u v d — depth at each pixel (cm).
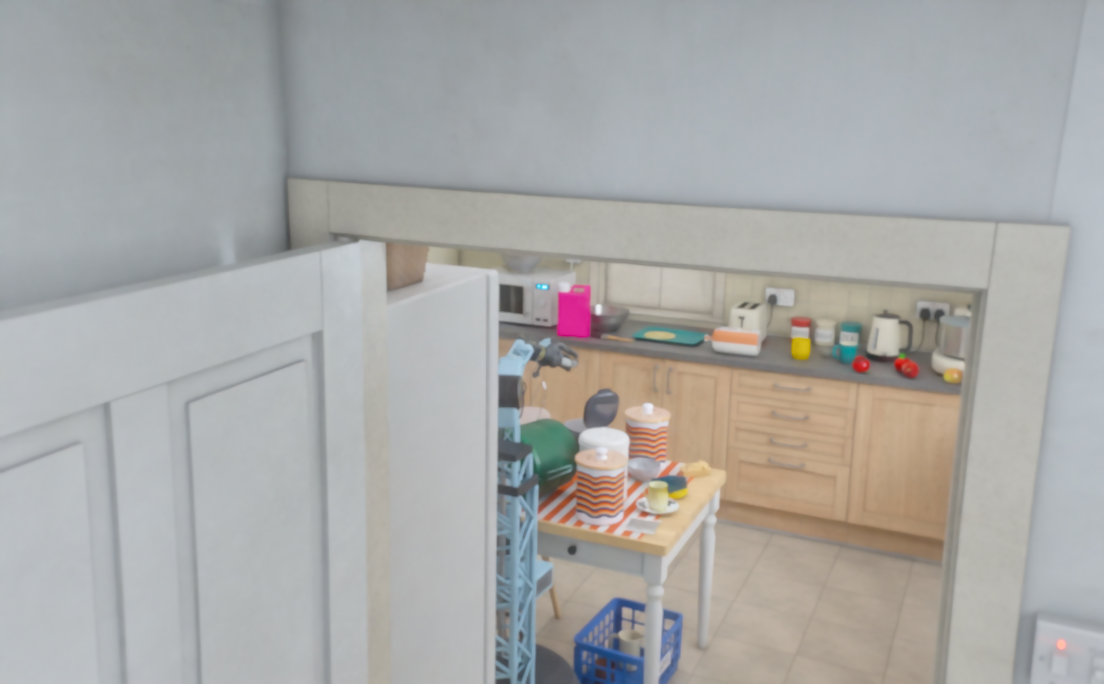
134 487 120.1
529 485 328.2
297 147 156.5
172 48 135.4
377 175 152.1
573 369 575.9
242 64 147.1
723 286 590.6
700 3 129.0
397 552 210.2
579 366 574.1
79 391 111.5
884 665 434.7
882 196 125.4
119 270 131.4
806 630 458.9
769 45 126.9
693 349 552.0
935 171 122.6
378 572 178.7
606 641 445.4
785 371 524.5
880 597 490.0
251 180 151.1
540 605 473.8
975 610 130.0
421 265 218.0
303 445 148.1
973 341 128.4
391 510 206.1
